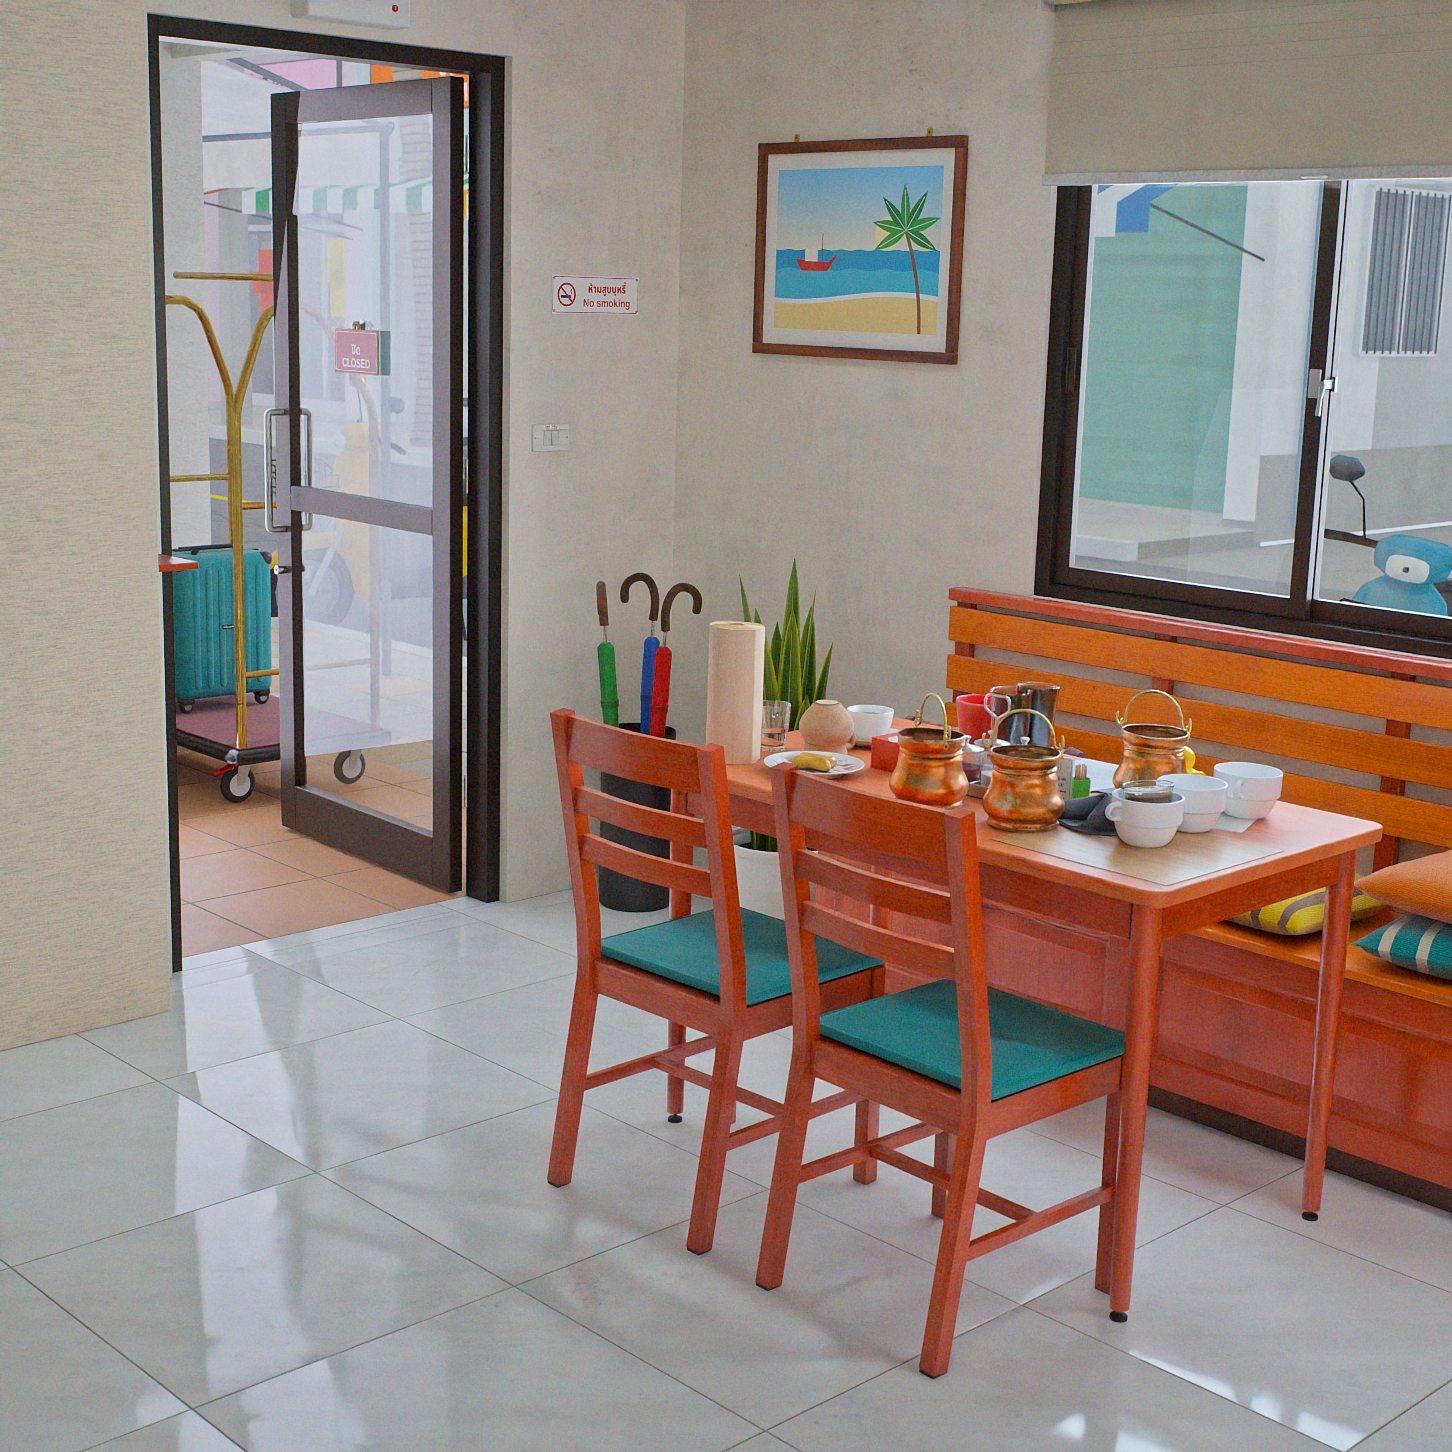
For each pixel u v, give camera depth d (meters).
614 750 3.615
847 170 5.230
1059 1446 3.062
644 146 5.569
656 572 5.850
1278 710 4.528
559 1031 4.706
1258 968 4.075
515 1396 3.157
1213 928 4.146
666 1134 4.151
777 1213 3.501
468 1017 4.779
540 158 5.340
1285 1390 3.239
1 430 4.261
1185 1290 3.558
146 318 4.440
